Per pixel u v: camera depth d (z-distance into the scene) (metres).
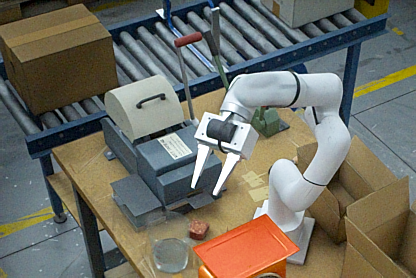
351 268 2.012
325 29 3.044
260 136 2.542
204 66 2.810
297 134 2.560
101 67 2.584
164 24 2.998
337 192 2.386
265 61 2.878
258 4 3.116
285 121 2.600
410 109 4.103
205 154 1.774
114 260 3.291
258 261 1.850
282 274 1.966
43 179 3.581
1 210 3.437
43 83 2.495
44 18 2.557
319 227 2.289
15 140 3.743
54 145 2.564
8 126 3.806
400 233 2.126
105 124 2.374
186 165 2.209
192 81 2.720
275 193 2.068
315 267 2.186
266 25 3.008
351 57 3.134
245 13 3.077
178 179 2.171
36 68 2.440
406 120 4.040
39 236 3.351
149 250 2.188
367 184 2.262
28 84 2.464
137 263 2.154
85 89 2.609
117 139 2.334
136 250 2.184
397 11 4.729
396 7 4.758
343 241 2.259
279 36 2.964
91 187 2.336
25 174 3.595
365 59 4.376
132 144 2.371
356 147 2.288
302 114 4.017
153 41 2.888
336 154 1.864
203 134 1.757
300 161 2.217
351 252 1.974
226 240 1.886
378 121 4.020
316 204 2.258
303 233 2.246
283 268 1.951
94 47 2.514
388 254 2.171
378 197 1.963
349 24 3.050
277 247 1.884
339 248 2.240
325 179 1.918
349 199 2.369
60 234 3.367
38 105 2.542
